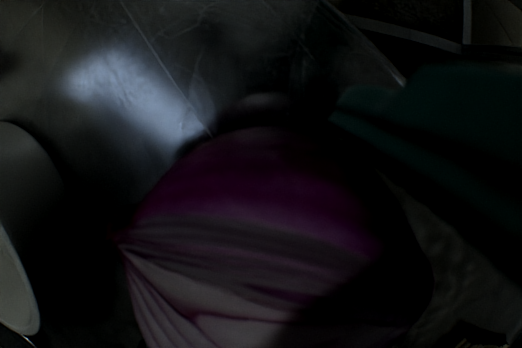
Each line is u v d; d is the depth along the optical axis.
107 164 0.102
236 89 0.094
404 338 0.128
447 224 0.107
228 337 0.064
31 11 0.084
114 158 0.102
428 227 0.107
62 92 0.095
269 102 0.095
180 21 0.088
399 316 0.062
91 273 0.118
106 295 0.122
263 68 0.092
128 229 0.061
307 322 0.068
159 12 0.087
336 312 0.066
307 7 0.086
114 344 0.135
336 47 0.089
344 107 0.055
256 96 0.094
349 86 0.093
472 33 0.861
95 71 0.092
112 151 0.101
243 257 0.053
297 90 0.093
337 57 0.090
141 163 0.102
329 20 0.087
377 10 0.866
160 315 0.064
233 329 0.065
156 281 0.066
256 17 0.087
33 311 0.071
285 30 0.088
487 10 0.823
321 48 0.089
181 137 0.099
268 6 0.086
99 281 0.120
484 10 0.825
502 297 0.123
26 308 0.090
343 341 0.066
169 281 0.067
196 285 0.068
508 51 0.529
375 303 0.057
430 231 0.108
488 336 0.136
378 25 0.755
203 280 0.068
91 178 0.104
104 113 0.097
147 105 0.096
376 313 0.061
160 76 0.093
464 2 0.709
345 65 0.091
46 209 0.085
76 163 0.103
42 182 0.087
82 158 0.102
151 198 0.057
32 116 0.097
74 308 0.128
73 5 0.085
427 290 0.061
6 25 0.085
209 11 0.087
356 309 0.062
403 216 0.057
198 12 0.087
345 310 0.064
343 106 0.056
